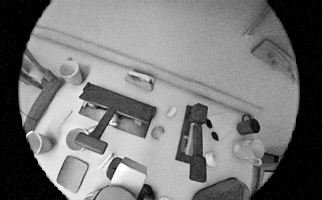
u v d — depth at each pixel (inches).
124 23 18.29
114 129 21.40
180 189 19.35
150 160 20.48
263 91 21.54
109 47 24.24
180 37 17.70
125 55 24.74
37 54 23.96
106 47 24.50
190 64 21.80
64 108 20.93
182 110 25.66
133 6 15.50
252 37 14.11
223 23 14.01
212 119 26.22
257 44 14.62
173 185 19.44
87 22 19.92
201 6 13.17
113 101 19.63
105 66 26.28
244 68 18.70
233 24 13.67
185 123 24.05
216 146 23.84
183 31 16.72
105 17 18.16
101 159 18.97
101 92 20.21
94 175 17.73
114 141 20.58
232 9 12.29
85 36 23.25
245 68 18.63
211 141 24.08
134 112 19.33
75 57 25.69
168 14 15.22
